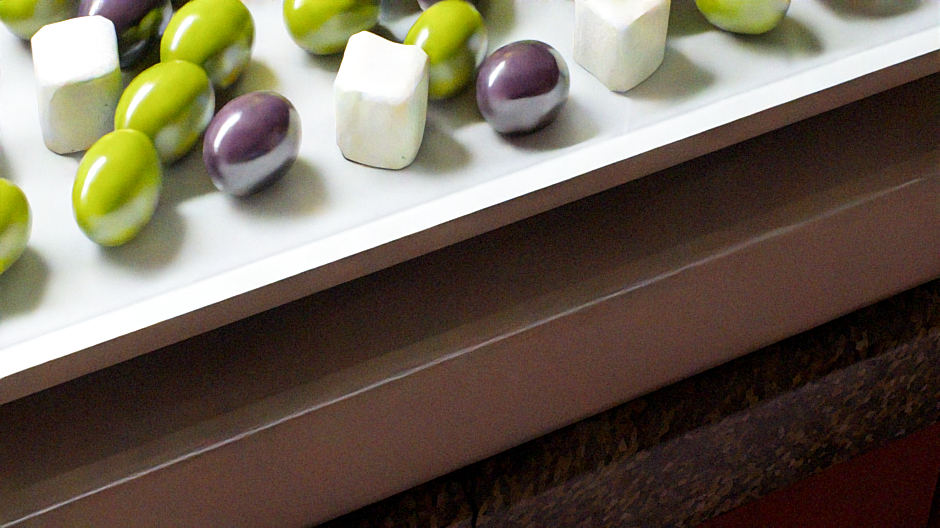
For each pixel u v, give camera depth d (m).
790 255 0.402
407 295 0.381
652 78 0.418
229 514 0.368
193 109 0.387
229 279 0.357
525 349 0.381
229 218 0.386
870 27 0.431
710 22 0.427
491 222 0.373
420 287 0.383
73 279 0.374
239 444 0.360
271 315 0.376
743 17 0.420
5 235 0.365
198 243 0.381
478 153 0.401
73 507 0.349
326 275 0.361
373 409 0.370
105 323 0.349
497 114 0.398
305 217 0.387
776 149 0.412
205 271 0.376
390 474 0.383
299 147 0.389
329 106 0.408
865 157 0.411
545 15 0.429
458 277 0.385
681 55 0.423
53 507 0.348
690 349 0.404
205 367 0.367
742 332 0.409
